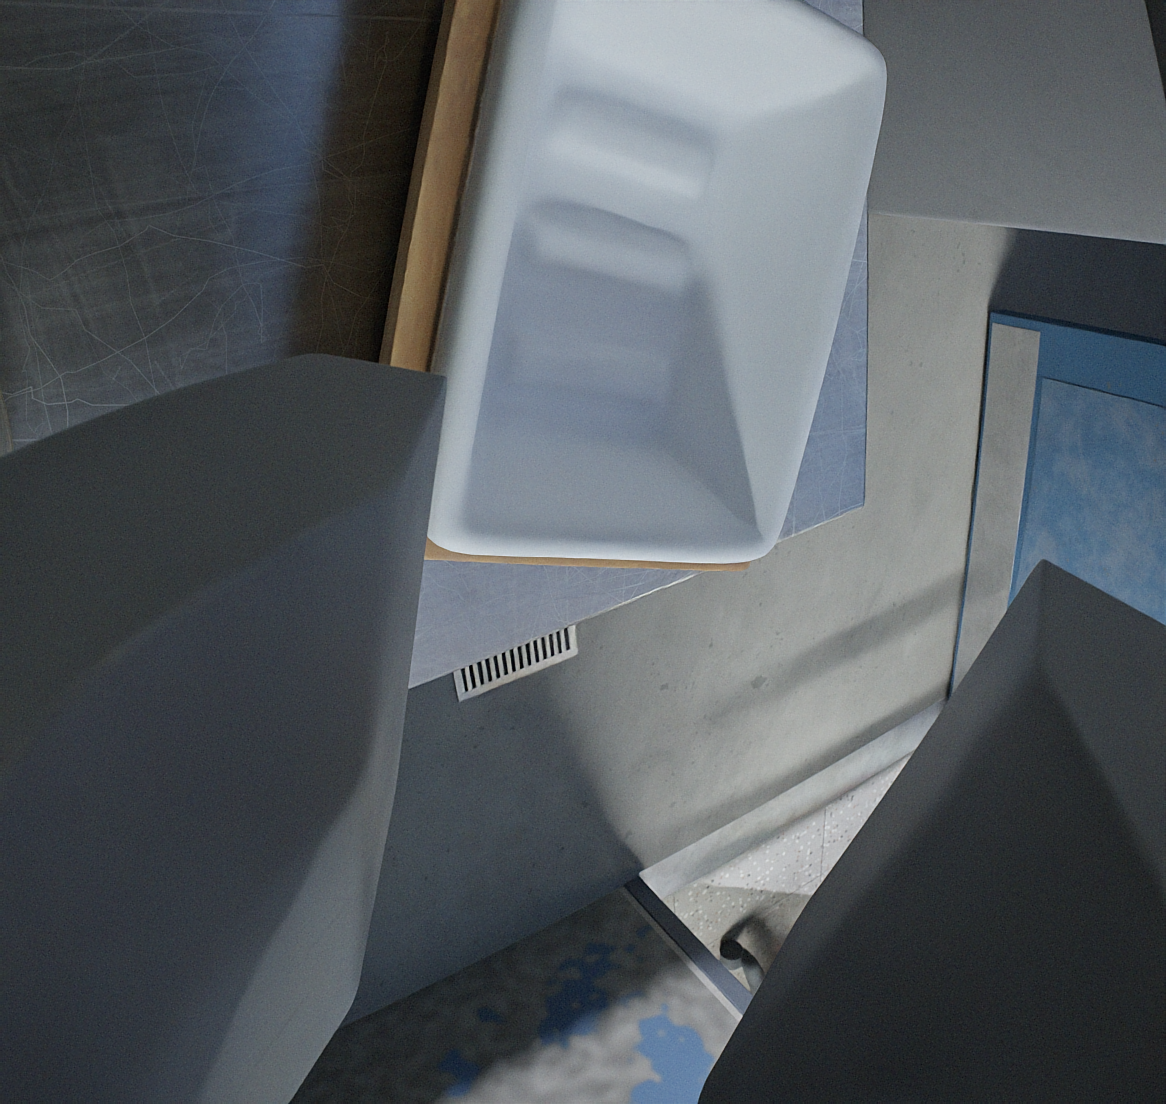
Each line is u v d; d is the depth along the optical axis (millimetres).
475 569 222
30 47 141
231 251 170
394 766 101
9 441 152
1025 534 1679
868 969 64
